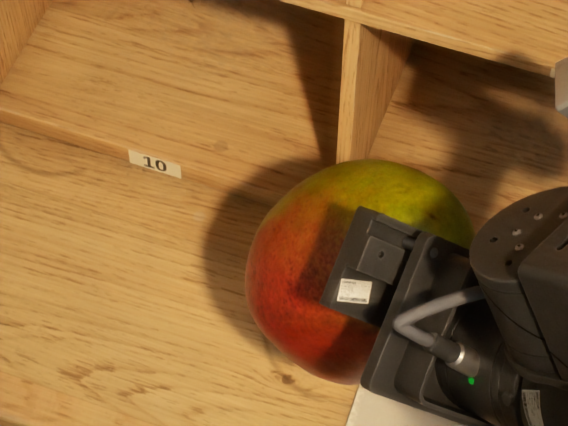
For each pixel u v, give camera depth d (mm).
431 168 918
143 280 889
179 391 847
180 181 931
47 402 842
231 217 916
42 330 869
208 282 889
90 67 962
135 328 870
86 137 933
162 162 924
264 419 837
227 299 882
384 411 837
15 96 948
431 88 954
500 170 917
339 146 853
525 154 924
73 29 981
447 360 586
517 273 515
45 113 941
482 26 747
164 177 933
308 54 970
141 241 905
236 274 892
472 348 596
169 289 886
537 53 737
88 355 860
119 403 842
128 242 905
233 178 912
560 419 550
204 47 973
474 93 952
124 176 933
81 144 942
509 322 528
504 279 515
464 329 603
